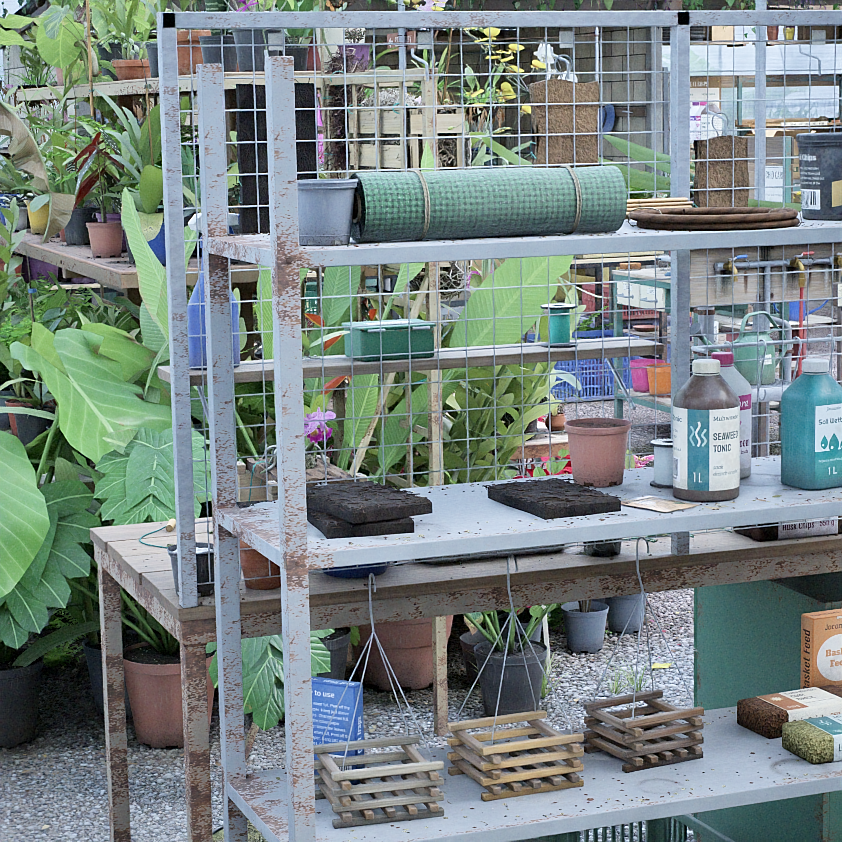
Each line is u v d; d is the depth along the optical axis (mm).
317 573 3468
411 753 3126
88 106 14324
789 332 9579
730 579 3596
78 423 4993
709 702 4268
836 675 3570
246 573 3357
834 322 13442
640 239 2949
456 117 5347
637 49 16013
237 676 3212
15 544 4777
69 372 5125
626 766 3231
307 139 3241
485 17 3284
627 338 3606
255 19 3151
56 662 6039
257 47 5915
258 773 3267
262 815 3072
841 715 3363
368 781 3147
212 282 3110
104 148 6338
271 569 3345
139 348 5500
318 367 3298
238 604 3196
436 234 2918
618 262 11152
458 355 3409
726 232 2997
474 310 5293
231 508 3164
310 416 3628
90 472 5201
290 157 2746
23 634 4798
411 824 3021
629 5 15684
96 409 5095
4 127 5828
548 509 3031
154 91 6513
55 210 5951
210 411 3156
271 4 6160
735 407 3128
